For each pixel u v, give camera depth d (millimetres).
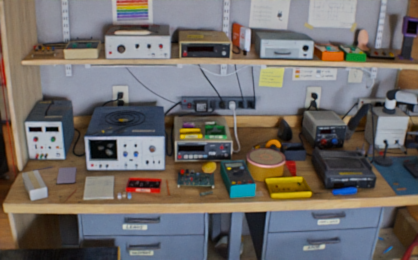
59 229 2403
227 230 2523
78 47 1826
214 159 1919
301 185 1771
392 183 1797
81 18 2013
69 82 2124
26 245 1794
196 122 2050
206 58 1814
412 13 2094
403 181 1812
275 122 2265
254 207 1666
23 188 1679
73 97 2155
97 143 1779
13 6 1650
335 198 1693
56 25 2015
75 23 2019
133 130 1820
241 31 1977
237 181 1695
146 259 1764
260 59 1868
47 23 2007
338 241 1767
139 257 1758
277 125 2273
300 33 1970
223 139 1902
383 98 2271
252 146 1958
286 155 1943
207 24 2073
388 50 1941
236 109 2210
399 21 2133
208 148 1897
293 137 2172
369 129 2118
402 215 2444
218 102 2188
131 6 2012
